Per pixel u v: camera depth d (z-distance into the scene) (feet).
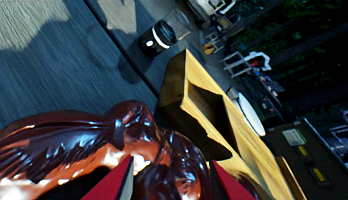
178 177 0.233
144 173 0.228
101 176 0.266
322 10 17.565
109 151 0.223
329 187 4.212
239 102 3.190
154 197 0.206
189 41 9.442
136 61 0.611
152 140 0.261
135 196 0.214
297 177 4.865
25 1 0.394
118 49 0.576
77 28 0.482
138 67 0.599
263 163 0.586
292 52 18.694
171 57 0.863
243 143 0.572
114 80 0.455
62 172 0.165
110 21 0.664
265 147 0.744
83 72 0.391
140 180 0.223
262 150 0.680
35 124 0.181
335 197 3.988
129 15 0.857
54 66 0.342
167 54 0.894
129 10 0.903
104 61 0.477
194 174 0.245
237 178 0.371
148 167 0.233
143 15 1.026
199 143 0.471
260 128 2.800
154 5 8.791
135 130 0.265
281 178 0.623
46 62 0.333
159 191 0.211
